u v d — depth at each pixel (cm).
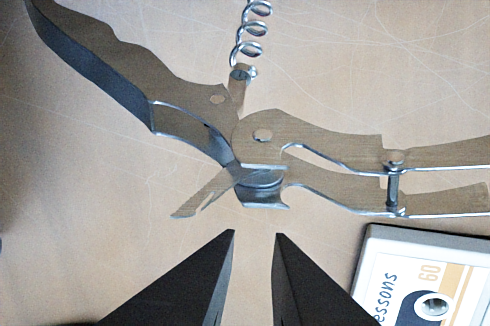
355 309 18.9
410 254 39.2
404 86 35.5
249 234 40.4
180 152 38.0
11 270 42.5
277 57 35.1
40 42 35.2
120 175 38.8
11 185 39.5
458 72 35.0
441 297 40.4
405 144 37.1
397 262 39.5
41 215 40.4
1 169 39.0
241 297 42.7
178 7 34.0
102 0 34.0
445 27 33.9
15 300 43.6
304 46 34.7
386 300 40.9
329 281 19.8
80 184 39.2
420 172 37.9
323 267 41.3
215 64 35.4
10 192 39.7
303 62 35.1
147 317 18.0
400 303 40.9
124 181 39.0
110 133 37.6
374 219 39.5
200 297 18.8
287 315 19.8
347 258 40.9
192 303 18.6
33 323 44.5
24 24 34.8
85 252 41.6
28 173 39.0
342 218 39.6
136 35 34.8
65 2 34.2
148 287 19.0
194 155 38.0
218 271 19.9
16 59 35.7
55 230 40.9
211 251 20.7
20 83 36.4
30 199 39.9
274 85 35.8
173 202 39.6
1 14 34.6
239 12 34.0
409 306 41.0
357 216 39.5
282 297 20.5
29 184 39.4
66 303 43.6
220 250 20.7
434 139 36.9
